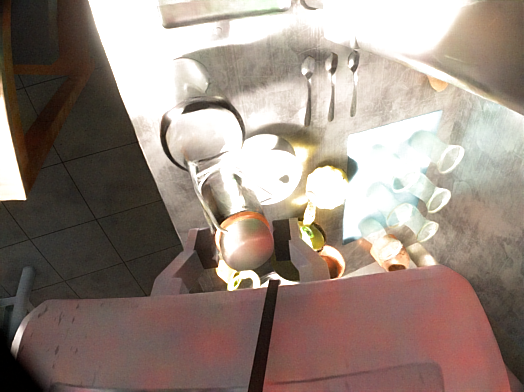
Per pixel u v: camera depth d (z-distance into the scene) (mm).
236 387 93
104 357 99
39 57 713
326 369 95
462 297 110
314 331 105
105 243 1392
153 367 97
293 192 532
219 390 93
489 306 643
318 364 96
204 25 329
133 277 1578
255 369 89
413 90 519
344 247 699
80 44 821
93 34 938
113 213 1327
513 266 559
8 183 364
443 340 98
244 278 580
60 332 106
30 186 404
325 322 108
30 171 406
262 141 395
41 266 1302
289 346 102
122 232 1400
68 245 1310
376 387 91
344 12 250
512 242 550
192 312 113
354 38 252
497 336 646
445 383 87
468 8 145
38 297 1382
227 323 109
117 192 1282
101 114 1087
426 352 96
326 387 92
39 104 970
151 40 316
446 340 98
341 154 531
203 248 151
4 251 1177
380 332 103
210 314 113
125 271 1534
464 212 654
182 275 144
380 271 840
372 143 542
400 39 200
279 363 97
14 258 1217
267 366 96
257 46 369
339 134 503
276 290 119
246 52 367
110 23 290
